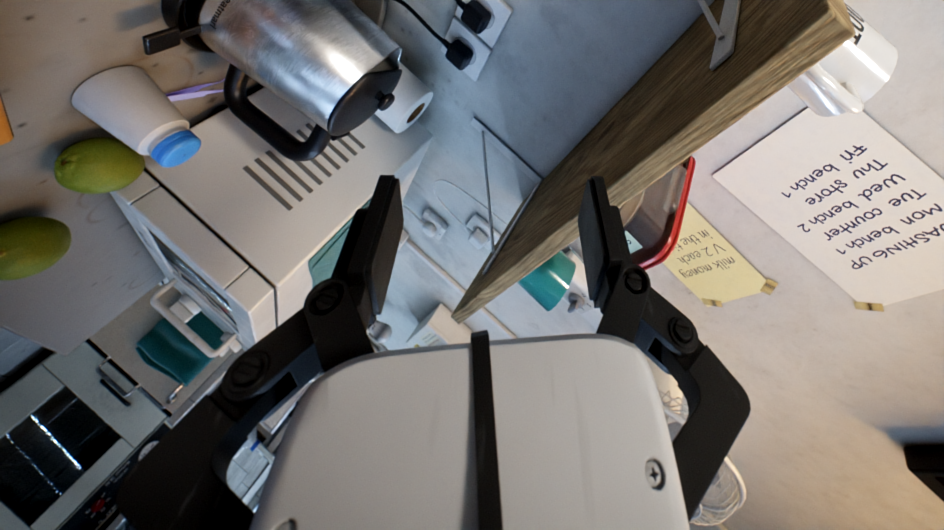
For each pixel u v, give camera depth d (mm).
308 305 116
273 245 522
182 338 1558
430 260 1160
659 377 753
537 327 1072
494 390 101
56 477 1874
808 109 464
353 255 127
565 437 95
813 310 613
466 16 583
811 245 554
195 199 507
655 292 144
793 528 985
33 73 358
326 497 81
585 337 117
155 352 1512
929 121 417
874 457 718
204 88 543
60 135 415
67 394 2175
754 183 546
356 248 129
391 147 678
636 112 421
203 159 535
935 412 605
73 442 2122
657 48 515
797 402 739
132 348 1532
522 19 588
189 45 451
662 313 138
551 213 464
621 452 95
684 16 478
